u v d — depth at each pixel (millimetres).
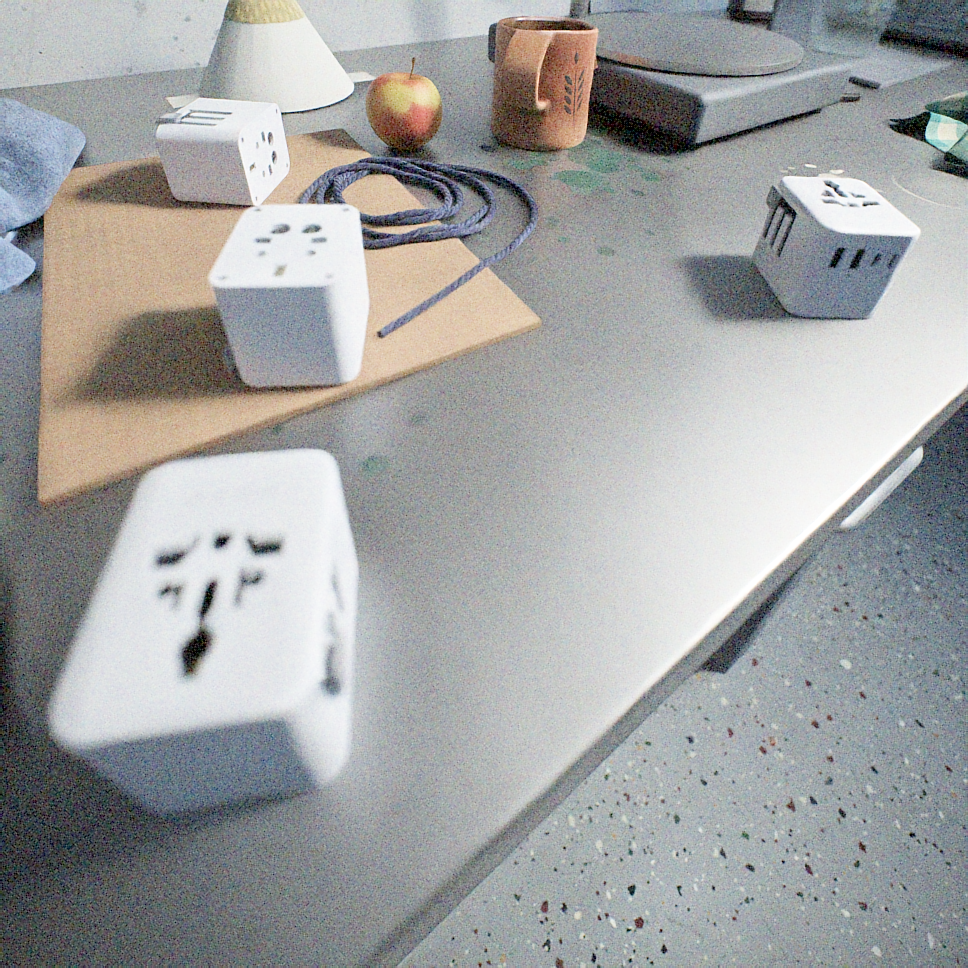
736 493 213
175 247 322
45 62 551
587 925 741
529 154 464
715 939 737
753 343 284
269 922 122
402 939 126
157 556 132
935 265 352
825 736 919
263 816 135
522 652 166
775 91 497
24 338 264
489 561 188
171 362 249
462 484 211
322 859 130
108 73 584
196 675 121
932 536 1215
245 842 132
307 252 225
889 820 839
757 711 943
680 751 895
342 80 556
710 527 201
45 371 241
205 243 326
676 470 220
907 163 485
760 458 227
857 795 861
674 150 485
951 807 854
